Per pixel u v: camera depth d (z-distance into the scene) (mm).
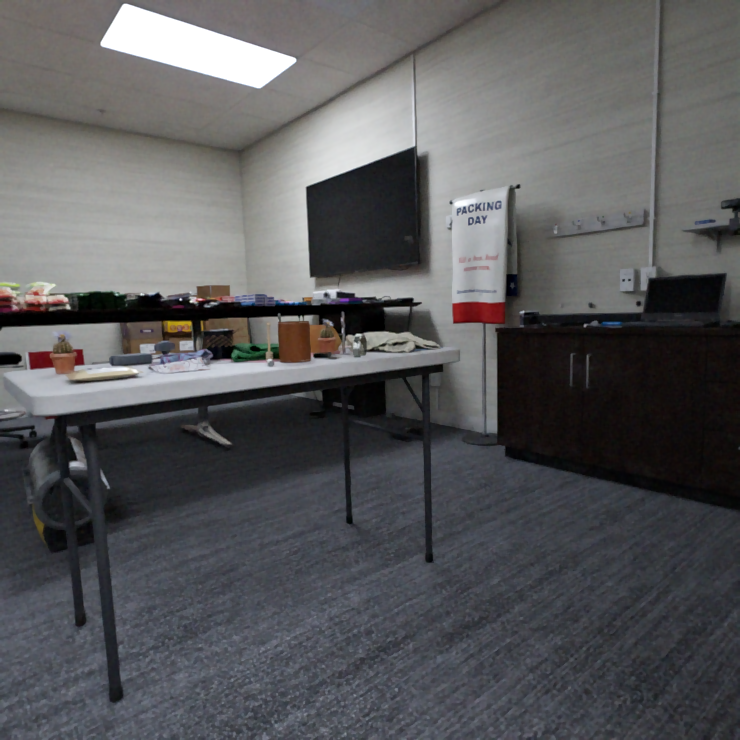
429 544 1789
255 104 4595
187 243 5610
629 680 1206
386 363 1516
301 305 3214
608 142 2763
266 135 5400
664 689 1175
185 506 2403
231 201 5891
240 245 5997
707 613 1453
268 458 3150
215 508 2365
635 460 2405
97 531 1144
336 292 4043
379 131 4109
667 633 1372
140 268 5325
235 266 5976
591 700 1150
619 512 2168
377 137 4133
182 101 4478
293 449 3337
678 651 1300
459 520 2141
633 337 2355
